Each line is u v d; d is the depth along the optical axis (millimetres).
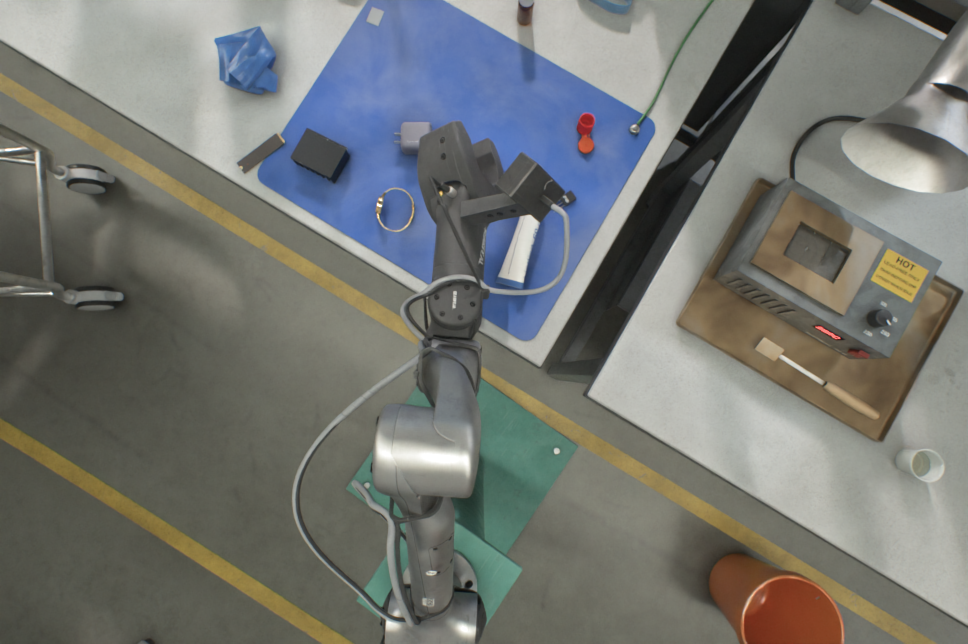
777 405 775
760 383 778
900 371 777
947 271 792
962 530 758
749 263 707
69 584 1625
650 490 1642
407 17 829
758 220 737
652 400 776
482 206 614
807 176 806
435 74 821
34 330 1695
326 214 801
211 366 1682
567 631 1606
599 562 1623
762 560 1622
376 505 435
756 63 1218
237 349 1687
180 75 824
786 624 1501
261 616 1613
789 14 1067
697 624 1606
